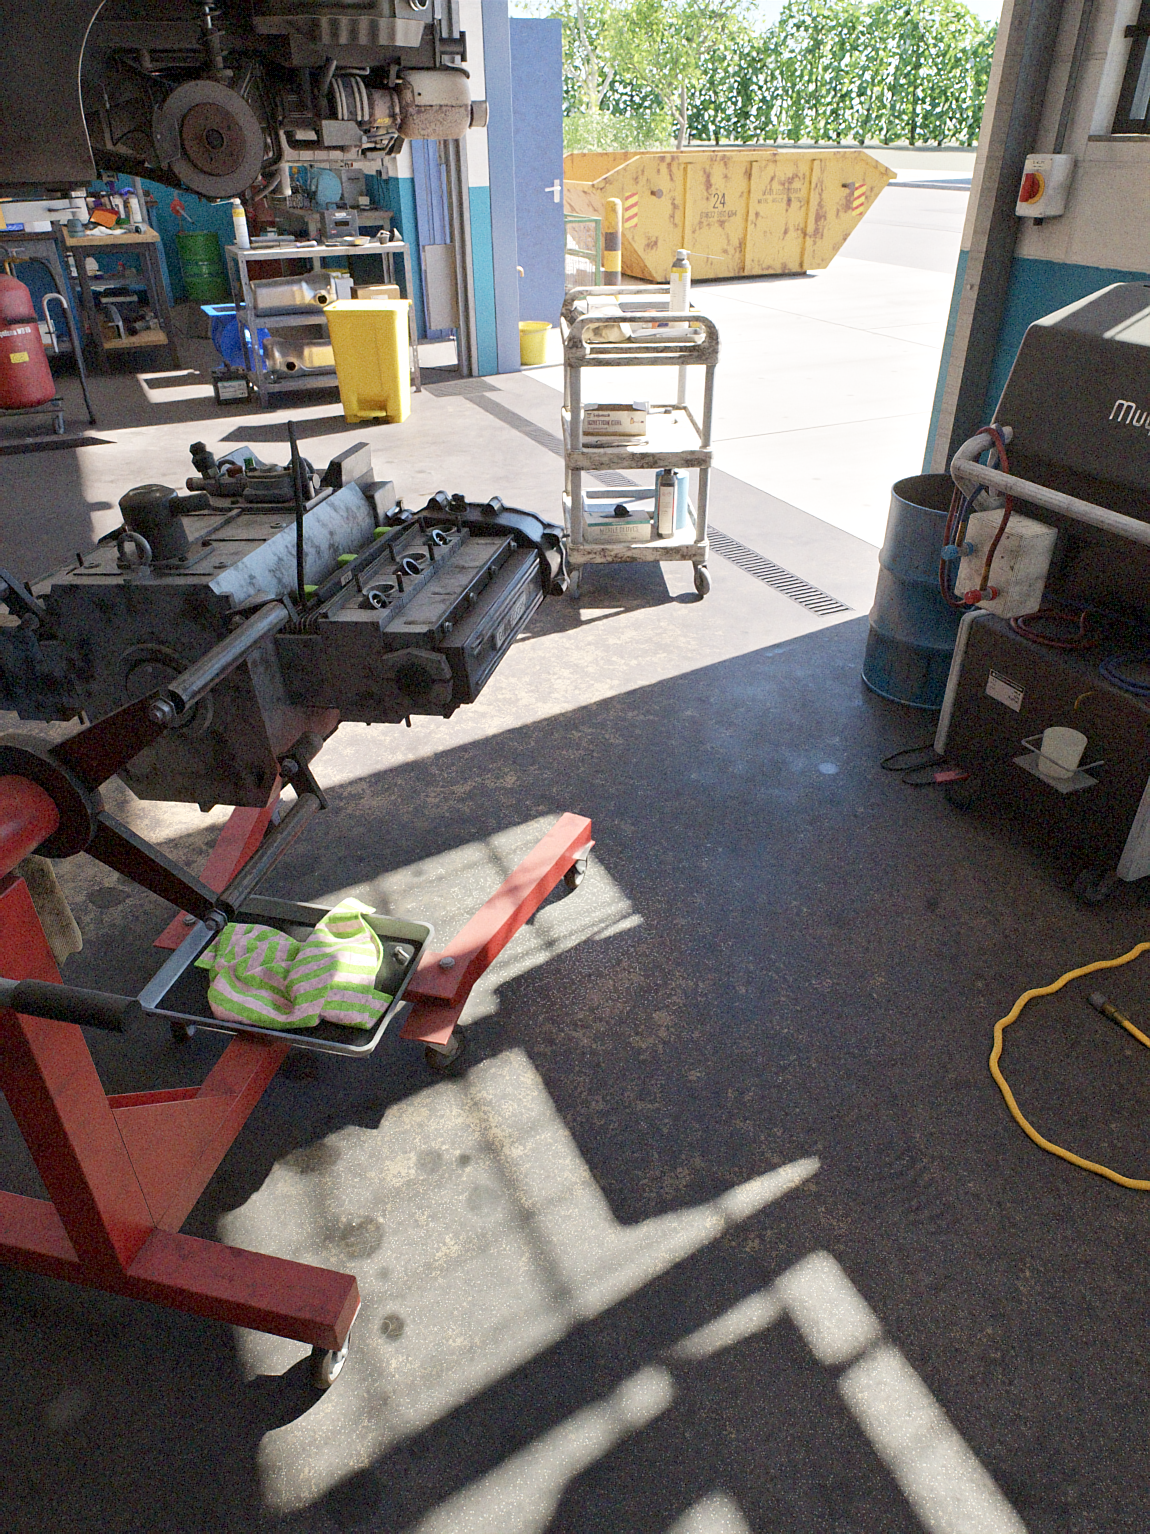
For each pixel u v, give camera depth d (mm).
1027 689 2182
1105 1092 1781
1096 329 1880
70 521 4440
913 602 2810
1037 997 1975
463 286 6646
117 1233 1301
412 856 2378
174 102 3260
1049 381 1946
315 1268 1334
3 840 1025
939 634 2814
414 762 2729
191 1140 1452
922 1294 1479
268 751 1330
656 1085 1805
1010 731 2253
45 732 2887
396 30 3489
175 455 5318
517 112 7551
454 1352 1416
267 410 6141
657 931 2149
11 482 4942
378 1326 1448
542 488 4768
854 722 2885
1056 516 2002
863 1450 1306
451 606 1312
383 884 2292
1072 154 2579
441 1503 1261
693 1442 1316
